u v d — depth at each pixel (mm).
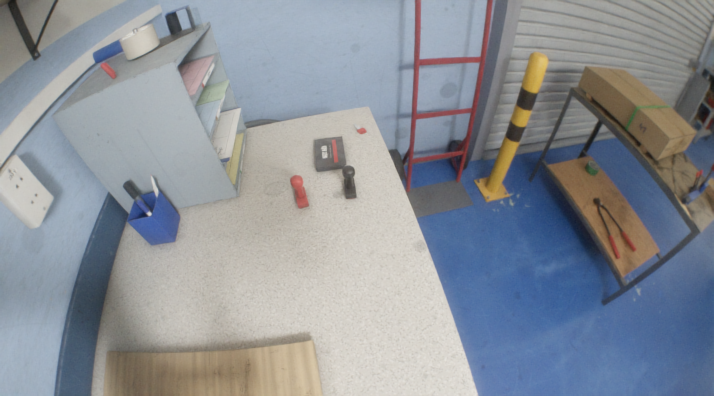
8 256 256
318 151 710
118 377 352
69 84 432
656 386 651
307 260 529
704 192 591
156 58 423
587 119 1687
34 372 233
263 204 629
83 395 309
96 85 407
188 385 359
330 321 448
